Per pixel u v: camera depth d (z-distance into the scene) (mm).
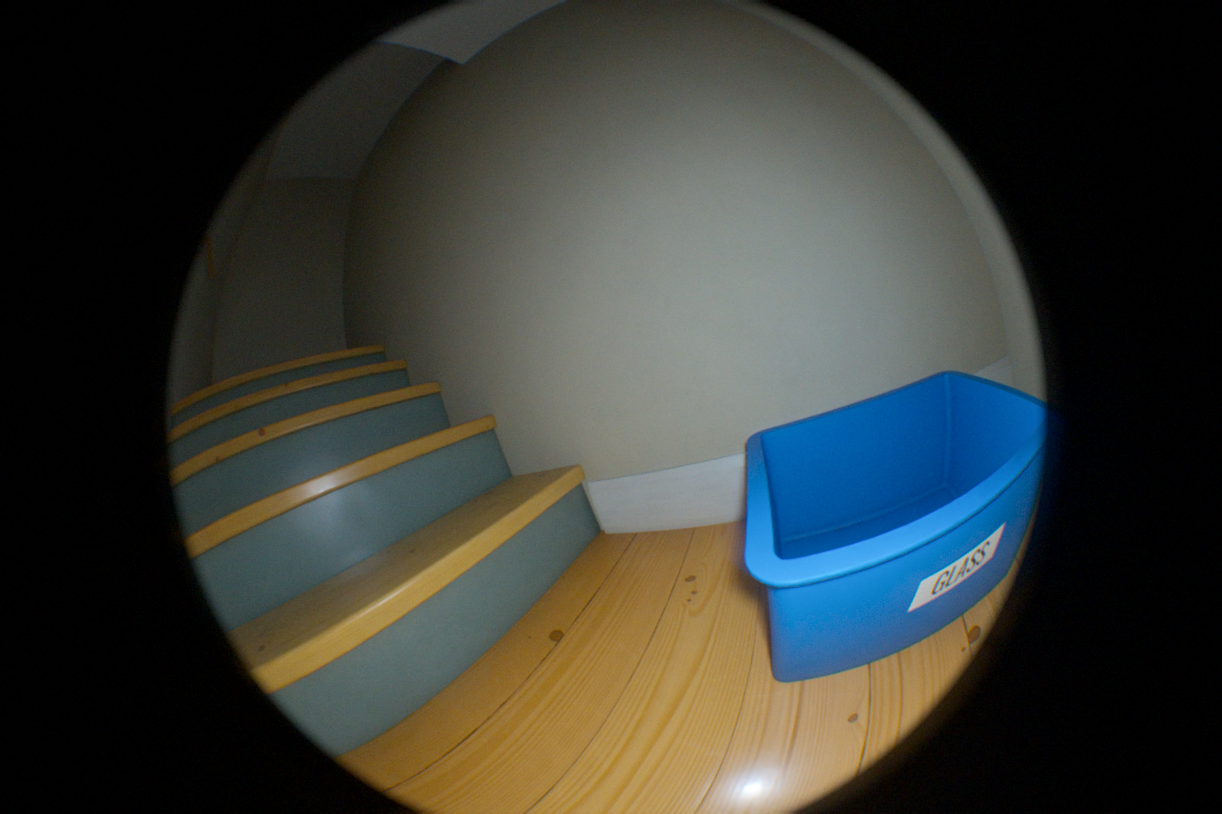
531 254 581
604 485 625
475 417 802
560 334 597
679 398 513
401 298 914
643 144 396
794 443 338
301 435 420
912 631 68
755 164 320
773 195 330
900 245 227
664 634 291
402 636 221
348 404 558
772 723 100
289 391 494
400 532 454
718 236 403
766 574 127
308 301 1186
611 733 150
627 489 595
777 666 145
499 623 360
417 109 701
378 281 1031
